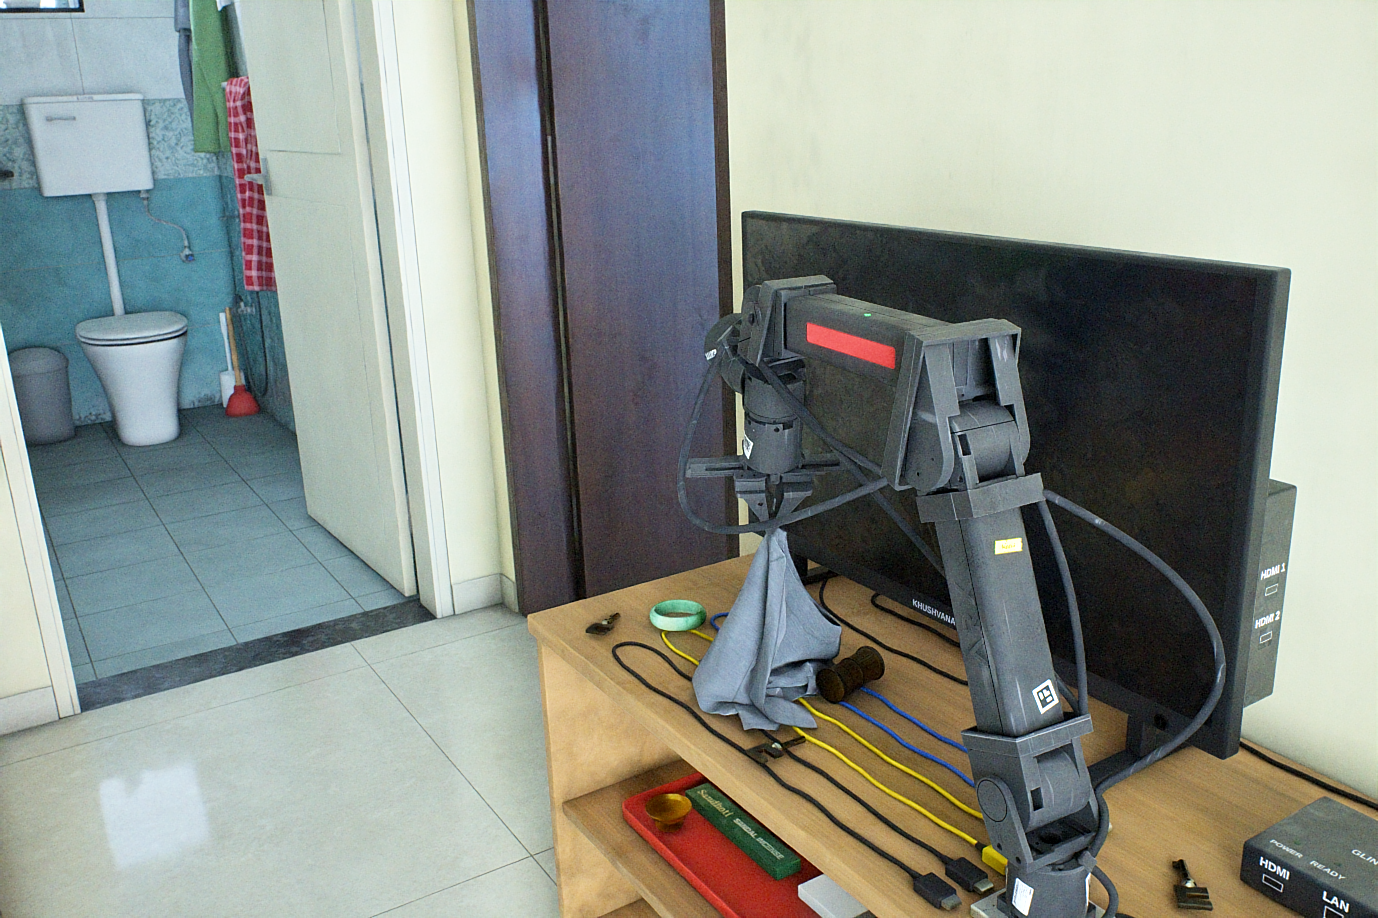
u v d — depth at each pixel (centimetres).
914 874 97.7
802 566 156.3
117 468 414.6
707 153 272.9
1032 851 87.8
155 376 431.0
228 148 424.3
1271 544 101.0
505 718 237.6
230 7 414.2
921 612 135.4
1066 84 123.3
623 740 162.5
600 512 284.1
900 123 145.1
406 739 231.1
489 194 254.7
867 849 102.5
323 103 275.3
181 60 450.2
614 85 259.5
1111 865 99.1
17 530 231.2
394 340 272.9
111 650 273.8
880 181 150.1
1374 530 104.3
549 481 278.3
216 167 479.6
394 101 251.2
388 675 257.2
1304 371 107.1
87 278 463.7
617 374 277.1
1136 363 104.2
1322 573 109.2
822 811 107.8
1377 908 86.5
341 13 256.1
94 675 261.8
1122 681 112.2
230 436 449.8
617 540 288.0
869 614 148.2
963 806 107.3
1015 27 127.5
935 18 137.0
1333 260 102.9
